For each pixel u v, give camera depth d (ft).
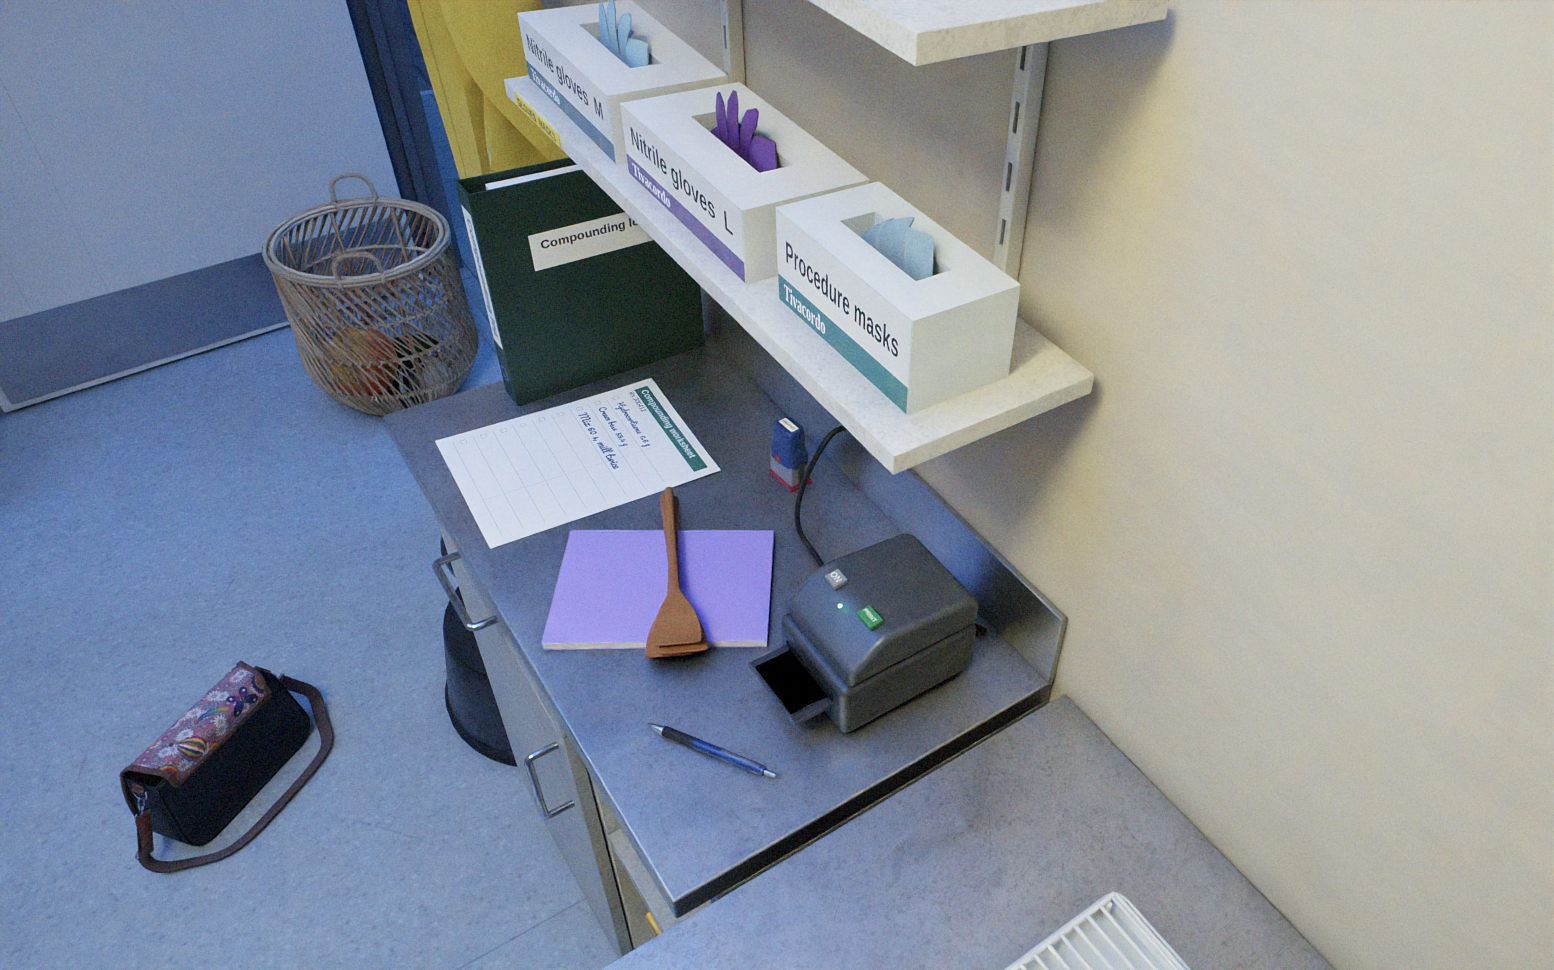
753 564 4.075
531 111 3.833
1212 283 2.595
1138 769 3.606
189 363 9.256
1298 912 3.218
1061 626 3.635
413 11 4.829
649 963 2.982
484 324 10.062
